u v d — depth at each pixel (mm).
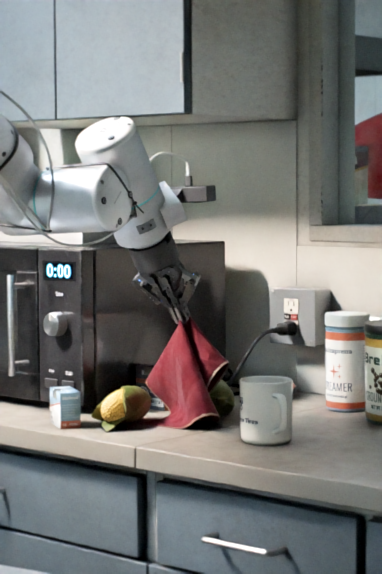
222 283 2689
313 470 1953
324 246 2631
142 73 2475
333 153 2645
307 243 2657
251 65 2545
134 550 2187
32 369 2504
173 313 2339
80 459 2285
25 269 2500
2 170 2047
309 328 2594
